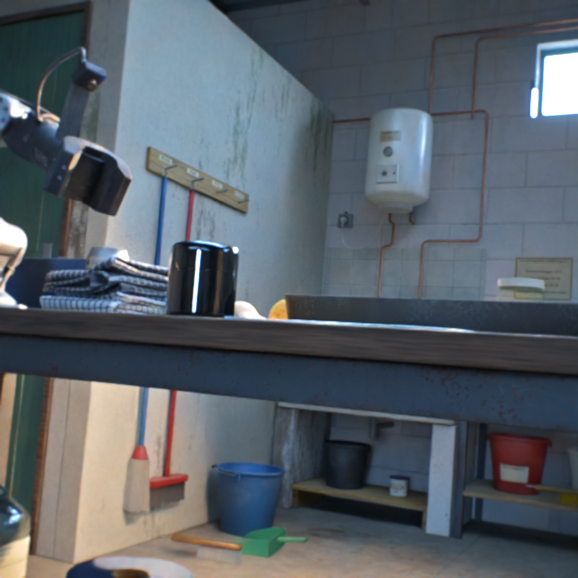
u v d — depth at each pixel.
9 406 1.707
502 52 4.148
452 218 4.166
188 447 3.195
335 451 3.836
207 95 3.239
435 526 3.491
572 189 3.905
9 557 1.343
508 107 4.099
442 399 0.684
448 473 3.492
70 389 2.658
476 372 0.674
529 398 0.651
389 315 1.015
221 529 3.232
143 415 2.835
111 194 1.028
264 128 3.727
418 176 3.968
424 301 0.992
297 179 4.098
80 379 0.869
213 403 3.370
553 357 0.601
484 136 4.139
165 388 0.817
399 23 4.438
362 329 0.675
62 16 2.882
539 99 4.110
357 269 4.361
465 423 3.485
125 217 2.757
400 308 1.008
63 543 2.594
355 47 4.547
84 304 0.938
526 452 3.457
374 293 4.299
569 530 3.728
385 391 0.708
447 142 4.227
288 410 3.884
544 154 3.988
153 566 1.273
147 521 2.944
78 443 2.615
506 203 4.045
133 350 0.841
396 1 4.463
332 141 4.532
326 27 4.650
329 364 0.736
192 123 3.140
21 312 0.857
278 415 3.906
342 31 4.598
